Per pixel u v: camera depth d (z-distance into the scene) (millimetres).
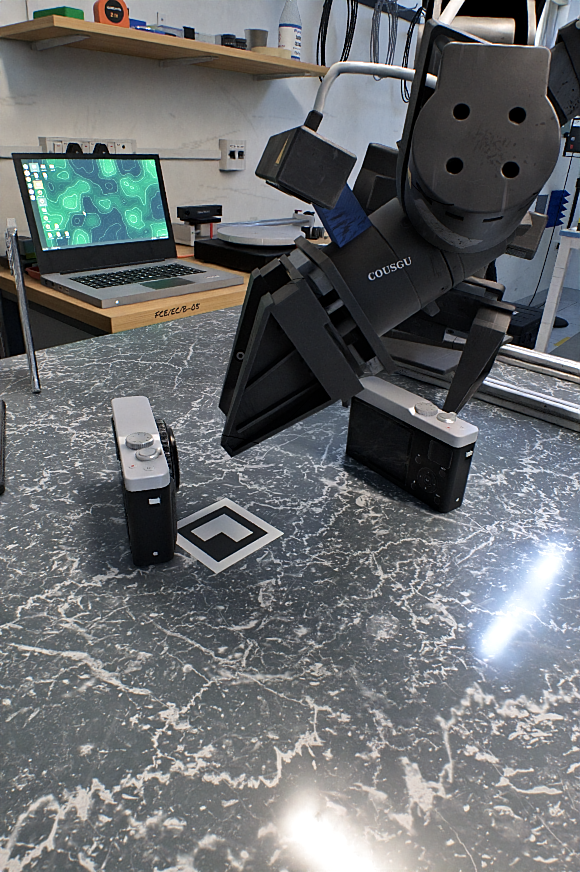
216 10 1595
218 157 1761
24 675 281
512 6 339
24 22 1135
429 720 270
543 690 288
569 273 4633
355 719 269
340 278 287
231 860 212
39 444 488
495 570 370
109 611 322
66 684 278
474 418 579
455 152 235
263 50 1513
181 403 577
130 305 1056
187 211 1611
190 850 214
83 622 314
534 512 432
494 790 240
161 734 257
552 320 2514
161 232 1338
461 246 278
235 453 343
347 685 286
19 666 285
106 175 1227
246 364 308
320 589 347
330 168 254
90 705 268
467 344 430
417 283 315
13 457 467
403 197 292
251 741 256
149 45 1275
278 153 277
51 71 1331
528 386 666
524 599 347
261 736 259
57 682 278
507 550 389
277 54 1516
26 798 228
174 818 224
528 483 470
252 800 233
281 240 1350
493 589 354
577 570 374
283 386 332
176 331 785
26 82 1299
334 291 305
